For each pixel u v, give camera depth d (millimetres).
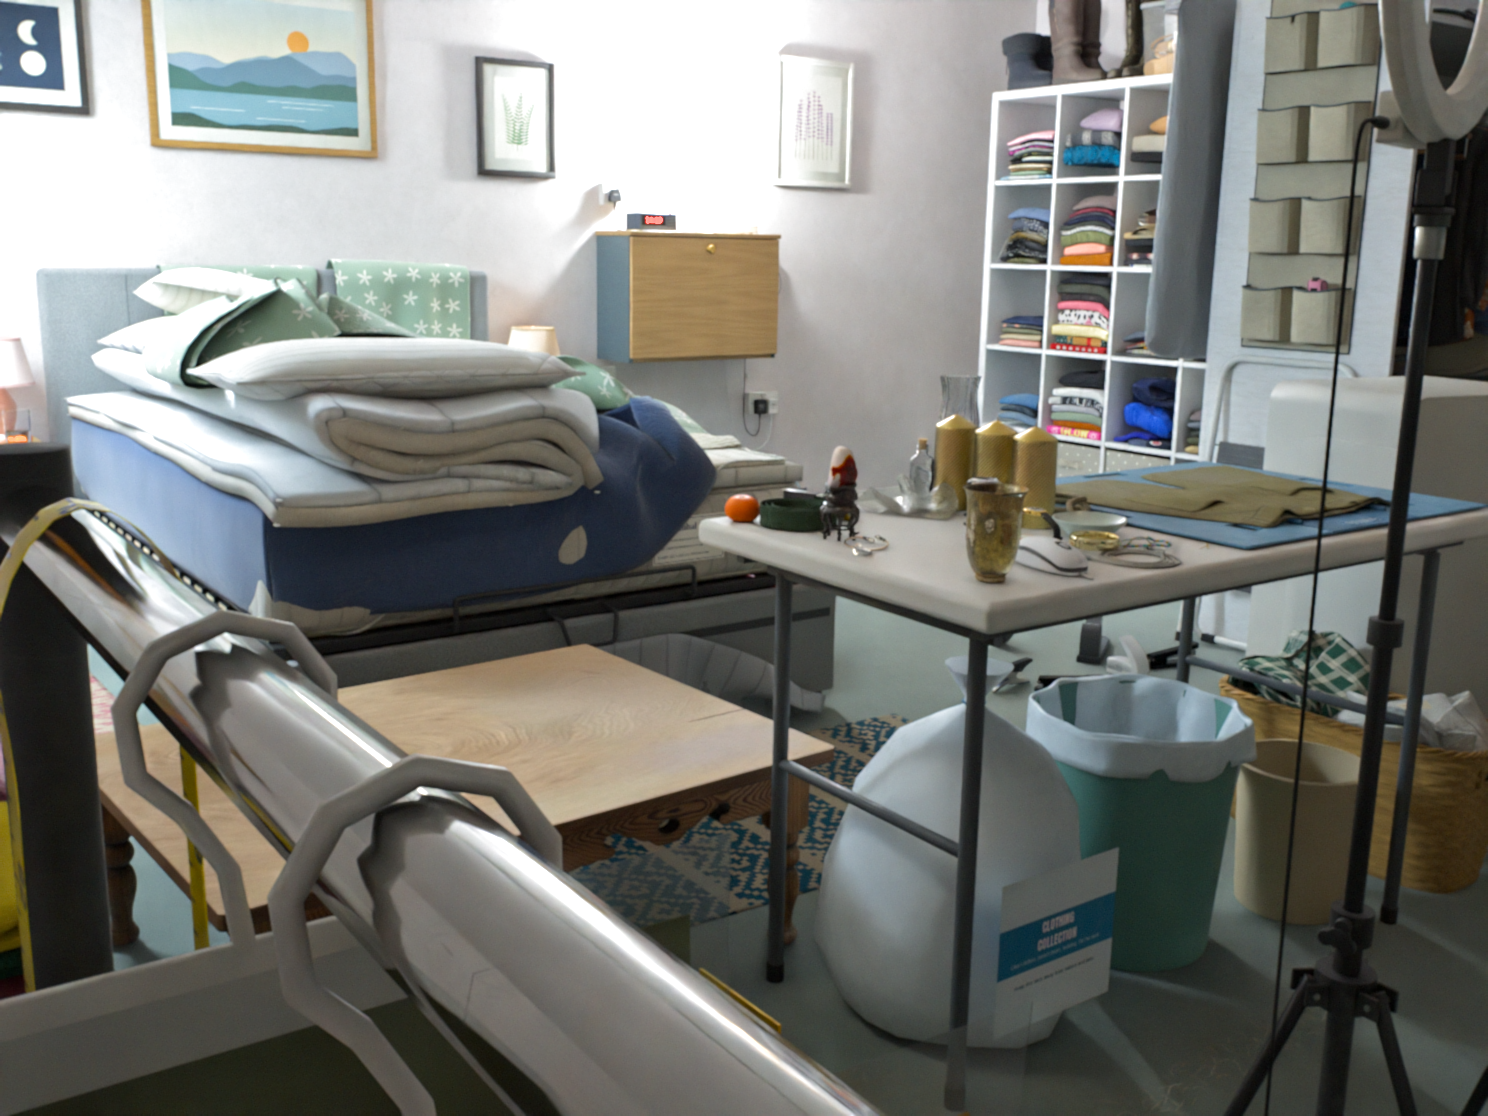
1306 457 3033
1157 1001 2204
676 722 2407
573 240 5243
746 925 2428
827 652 3576
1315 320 3855
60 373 4230
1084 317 5779
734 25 5481
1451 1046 2093
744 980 2245
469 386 2951
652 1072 121
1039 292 6366
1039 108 6163
